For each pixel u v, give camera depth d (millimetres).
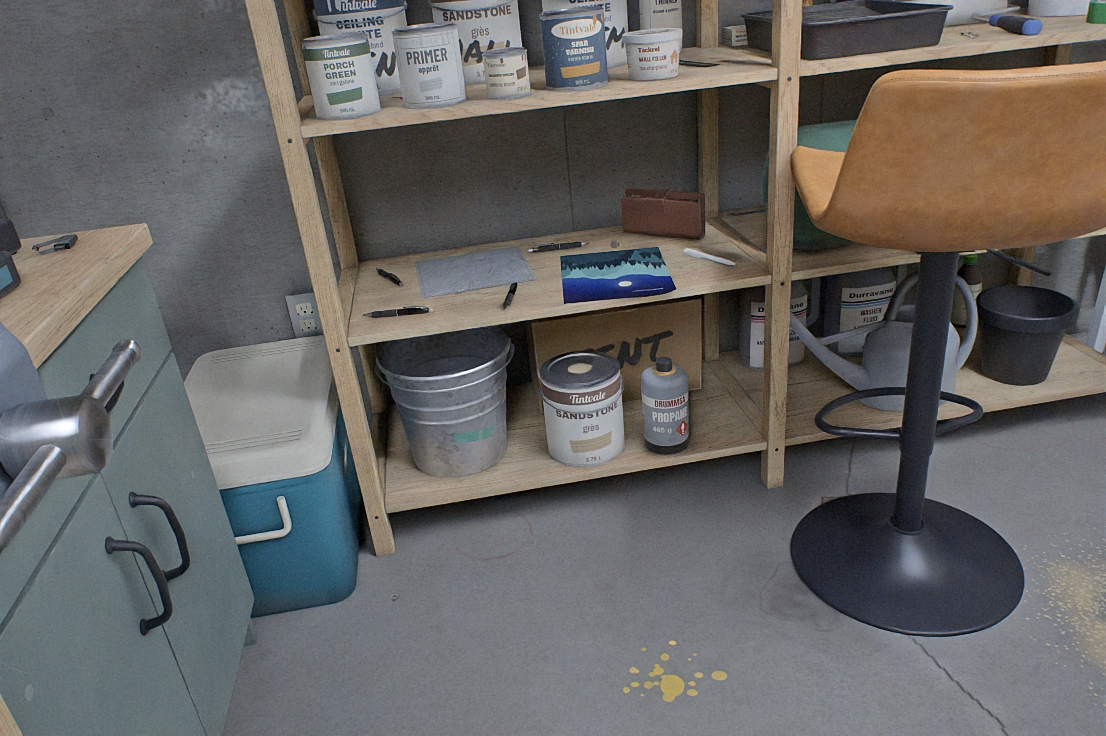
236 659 1361
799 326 1751
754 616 1485
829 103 1940
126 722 948
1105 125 953
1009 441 1896
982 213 1050
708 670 1385
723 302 2122
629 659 1423
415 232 1920
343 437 1726
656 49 1407
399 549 1754
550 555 1689
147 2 1637
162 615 1023
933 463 1848
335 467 1570
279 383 1704
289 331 1976
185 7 1651
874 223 1106
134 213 1805
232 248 1871
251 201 1833
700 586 1567
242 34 1688
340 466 1636
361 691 1416
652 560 1646
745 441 1781
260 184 1820
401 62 1374
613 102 1862
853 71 1916
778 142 1483
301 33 1666
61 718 815
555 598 1575
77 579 888
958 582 1480
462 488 1723
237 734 1359
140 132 1737
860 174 1061
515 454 1822
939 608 1437
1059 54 1932
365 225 1895
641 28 1736
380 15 1544
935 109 959
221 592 1339
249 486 1459
